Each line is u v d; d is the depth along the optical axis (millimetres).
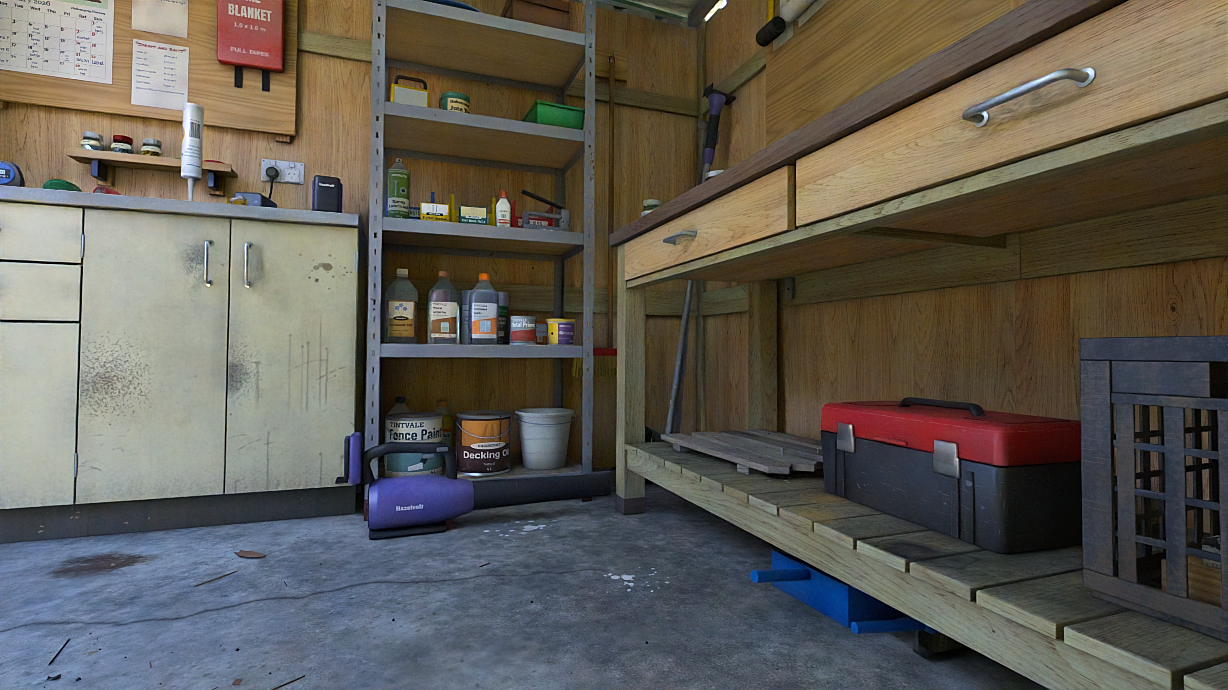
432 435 1810
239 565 1326
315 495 1712
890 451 985
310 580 1243
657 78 2500
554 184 2328
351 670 894
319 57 2038
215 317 1575
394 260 2110
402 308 1789
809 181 966
